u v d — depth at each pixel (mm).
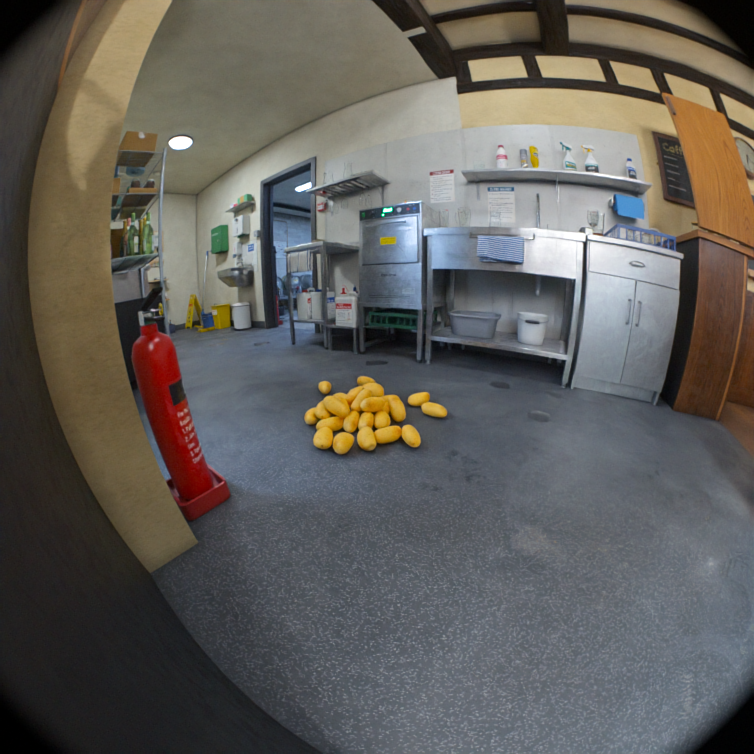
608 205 1244
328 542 553
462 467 806
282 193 4223
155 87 929
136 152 939
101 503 314
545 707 154
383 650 314
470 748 122
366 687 247
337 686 247
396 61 1243
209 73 1041
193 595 370
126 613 126
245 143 2456
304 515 631
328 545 545
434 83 1483
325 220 2557
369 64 1290
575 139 1162
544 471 742
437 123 1658
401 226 1630
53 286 216
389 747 142
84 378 290
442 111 1586
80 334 274
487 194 1715
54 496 126
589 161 1111
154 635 144
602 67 661
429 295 1695
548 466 763
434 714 193
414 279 1707
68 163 159
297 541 551
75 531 136
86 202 218
